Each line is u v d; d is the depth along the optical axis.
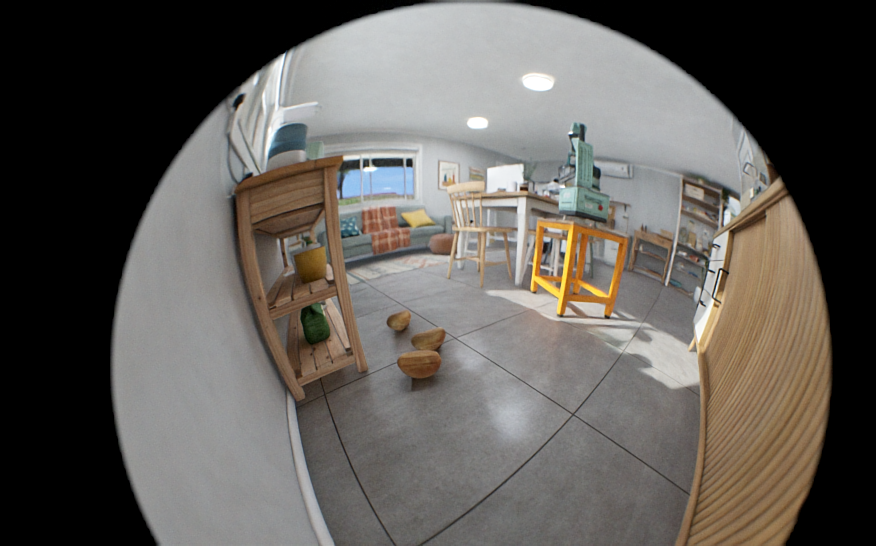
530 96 1.276
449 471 0.498
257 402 0.333
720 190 1.194
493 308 1.308
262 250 0.641
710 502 0.158
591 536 0.345
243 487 0.157
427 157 2.968
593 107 1.139
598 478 0.462
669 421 0.583
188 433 0.086
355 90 0.840
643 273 3.544
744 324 0.265
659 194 2.420
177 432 0.066
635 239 3.074
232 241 0.281
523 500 0.436
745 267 0.257
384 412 0.643
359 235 2.565
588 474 0.475
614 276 1.132
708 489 0.186
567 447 0.548
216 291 0.213
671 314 1.574
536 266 1.456
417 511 0.411
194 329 0.135
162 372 0.057
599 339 1.044
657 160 1.783
